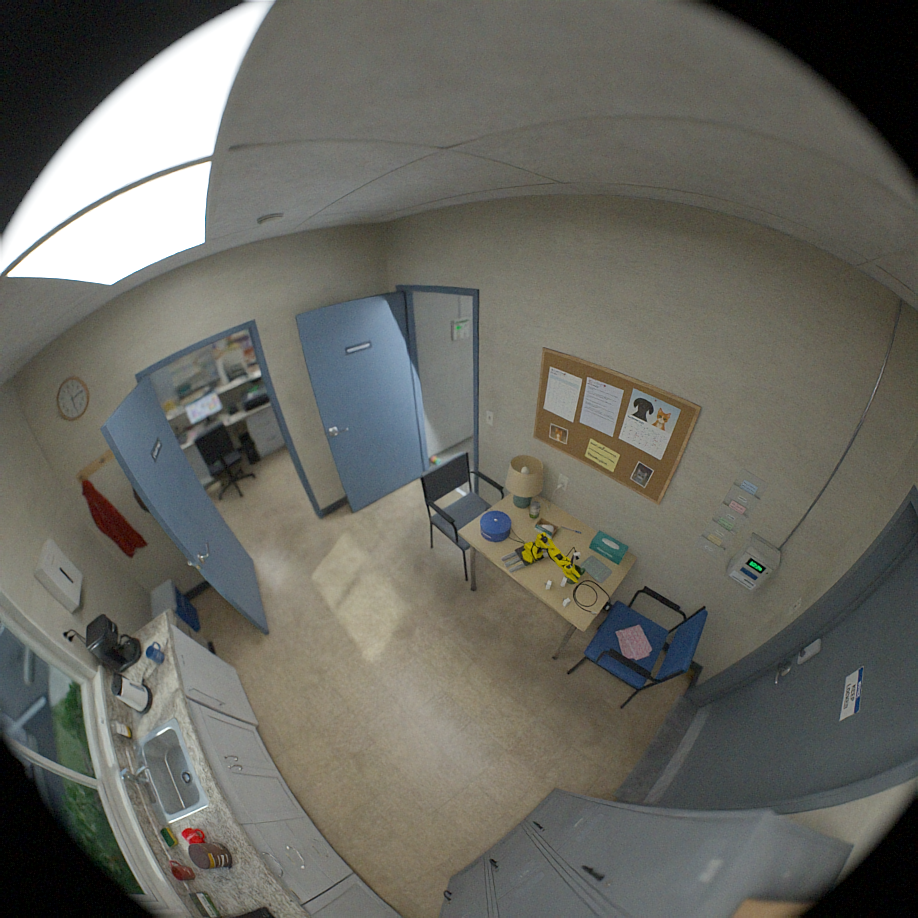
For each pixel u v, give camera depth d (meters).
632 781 1.308
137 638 1.047
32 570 0.440
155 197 0.247
